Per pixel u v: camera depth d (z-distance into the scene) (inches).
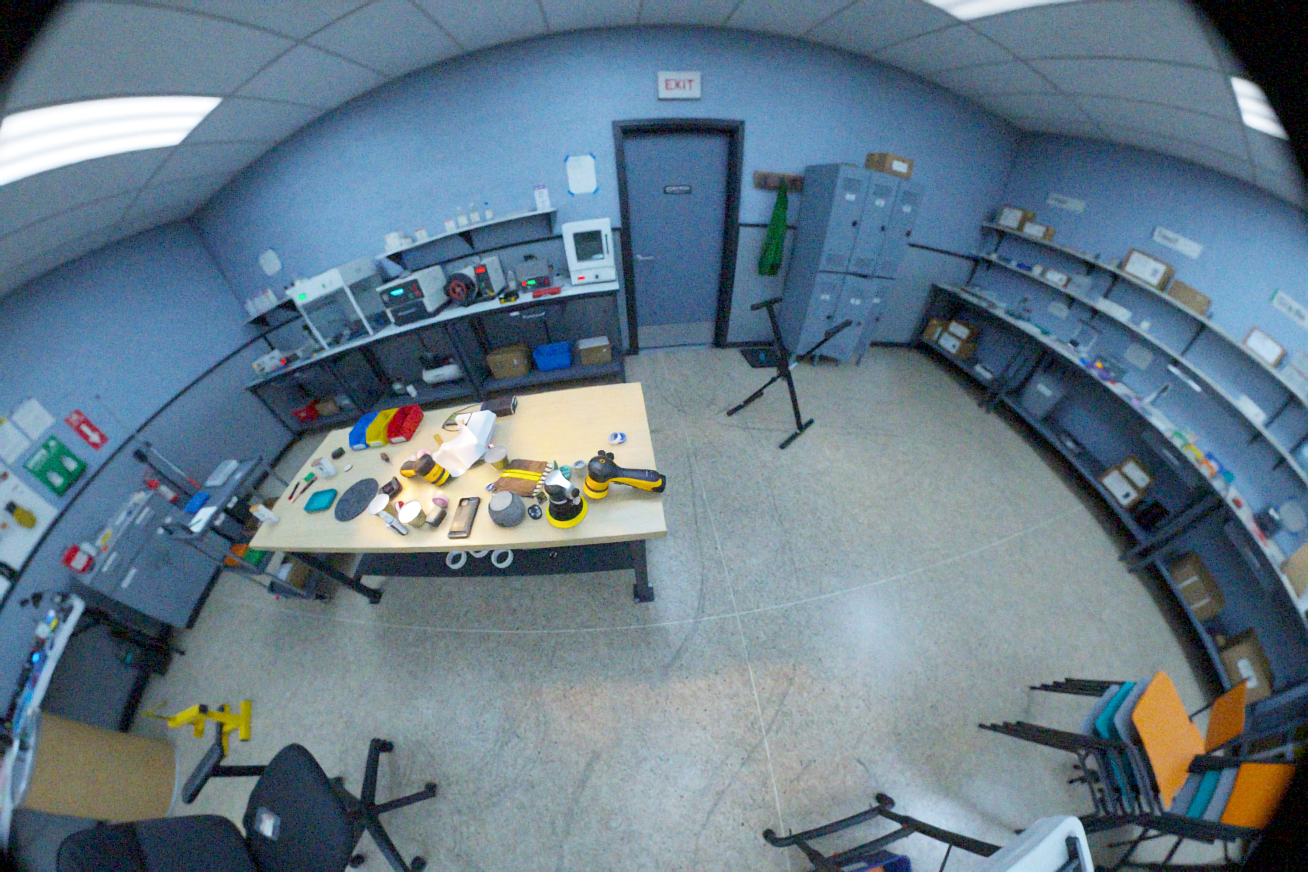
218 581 55.44
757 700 39.15
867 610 45.84
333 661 44.24
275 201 54.14
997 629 36.48
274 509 36.60
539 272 79.98
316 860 11.72
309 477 41.25
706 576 55.20
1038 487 55.61
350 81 33.91
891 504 60.79
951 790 22.18
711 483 70.91
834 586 50.19
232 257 60.65
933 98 42.41
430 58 38.17
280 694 37.52
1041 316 61.71
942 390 92.03
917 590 46.17
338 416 102.77
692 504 67.23
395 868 19.31
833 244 70.88
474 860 24.01
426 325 77.96
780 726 35.85
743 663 43.51
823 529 59.01
